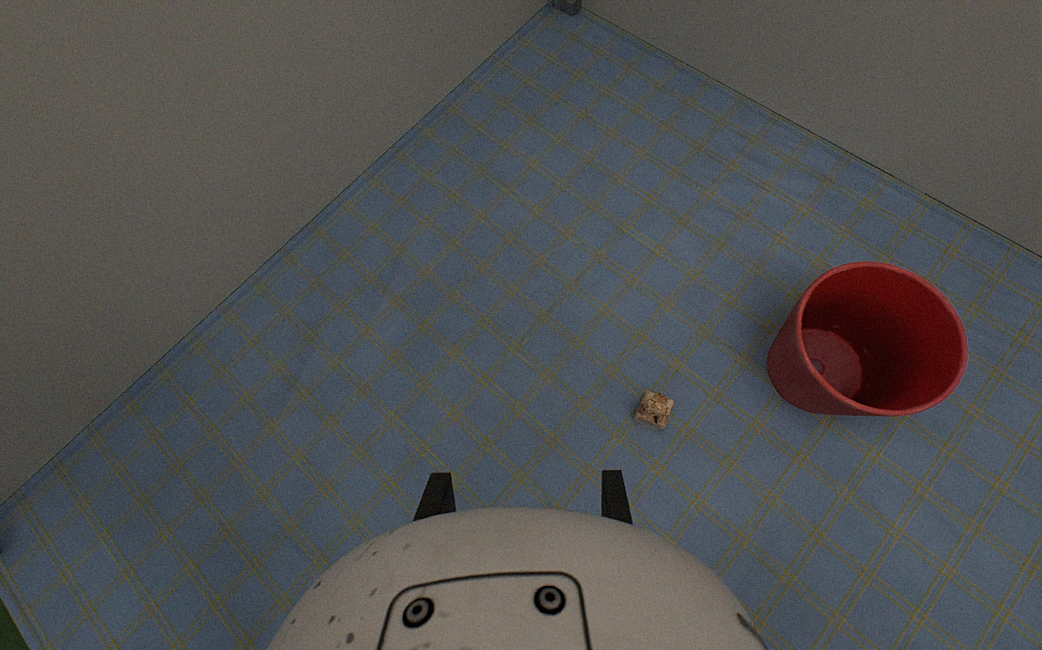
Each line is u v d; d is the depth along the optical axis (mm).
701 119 493
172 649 379
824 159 464
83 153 315
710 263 441
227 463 424
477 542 62
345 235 488
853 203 447
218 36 332
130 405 450
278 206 456
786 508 370
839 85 421
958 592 342
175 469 426
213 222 416
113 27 288
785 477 377
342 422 426
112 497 424
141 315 419
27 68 271
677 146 485
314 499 406
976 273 415
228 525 406
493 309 447
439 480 99
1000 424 375
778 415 393
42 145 297
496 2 504
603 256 454
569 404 412
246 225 443
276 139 412
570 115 510
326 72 409
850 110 431
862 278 339
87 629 390
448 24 475
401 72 468
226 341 463
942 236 428
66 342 384
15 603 402
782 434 388
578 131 503
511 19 536
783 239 442
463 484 399
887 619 341
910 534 357
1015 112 348
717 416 397
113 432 443
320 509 403
